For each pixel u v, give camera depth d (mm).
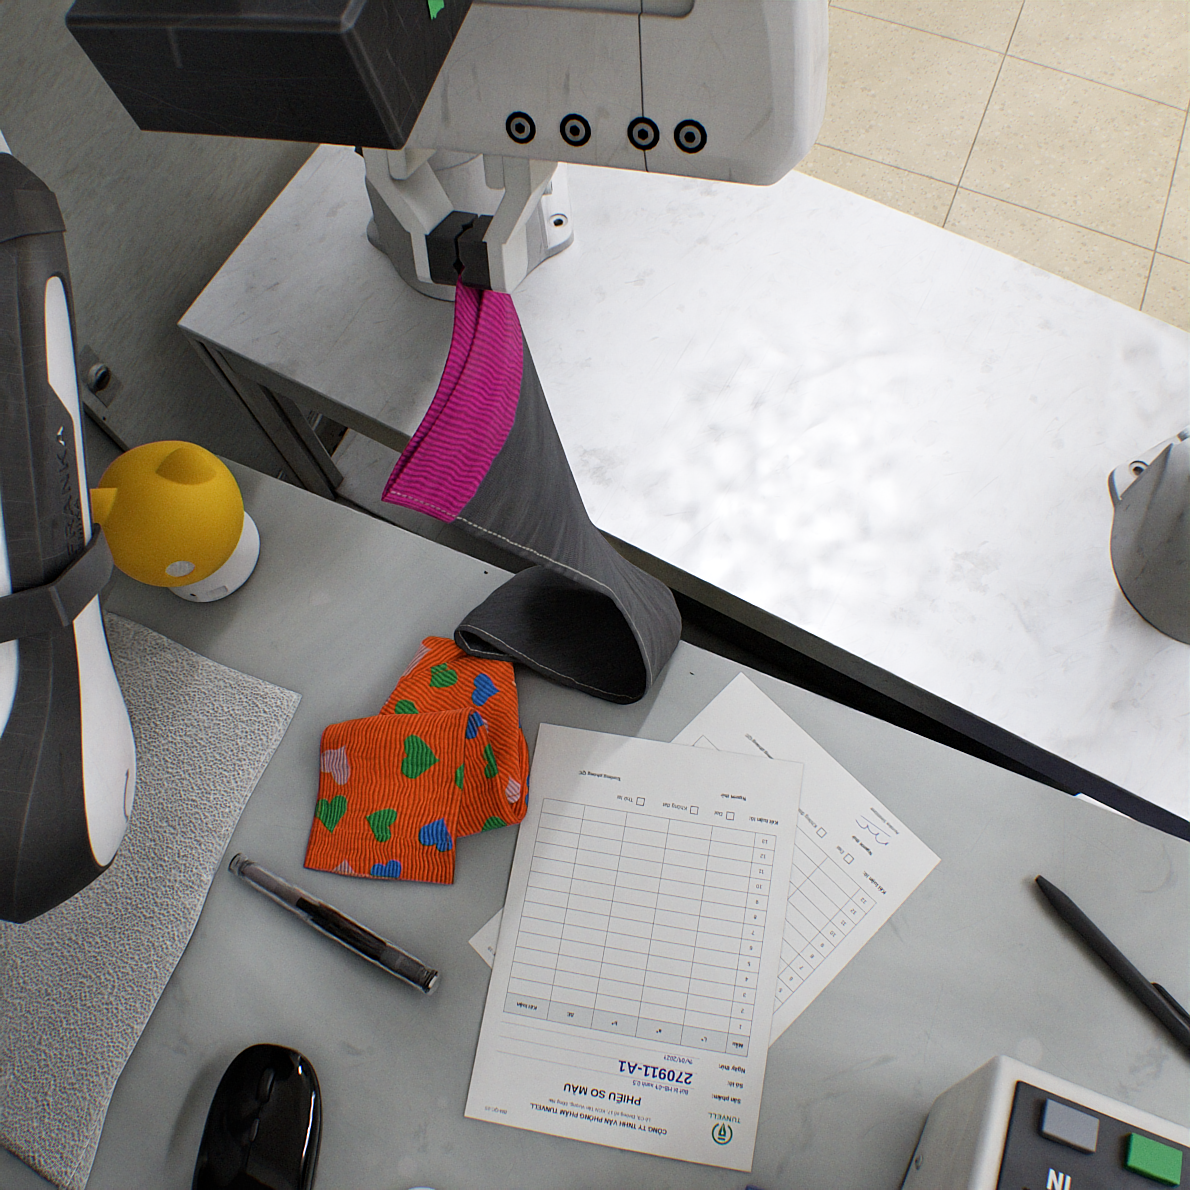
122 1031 539
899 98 1558
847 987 526
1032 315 842
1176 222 1442
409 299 896
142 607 634
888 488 798
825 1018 522
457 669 589
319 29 173
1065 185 1478
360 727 574
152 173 896
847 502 796
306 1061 521
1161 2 1601
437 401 328
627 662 595
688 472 816
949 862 544
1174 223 1441
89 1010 545
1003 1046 509
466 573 625
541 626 593
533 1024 531
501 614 585
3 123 728
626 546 804
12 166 291
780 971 531
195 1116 527
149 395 1008
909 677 745
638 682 588
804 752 571
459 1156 512
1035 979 519
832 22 1626
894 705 1019
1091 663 737
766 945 536
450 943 550
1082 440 799
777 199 903
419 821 560
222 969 554
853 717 576
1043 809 549
